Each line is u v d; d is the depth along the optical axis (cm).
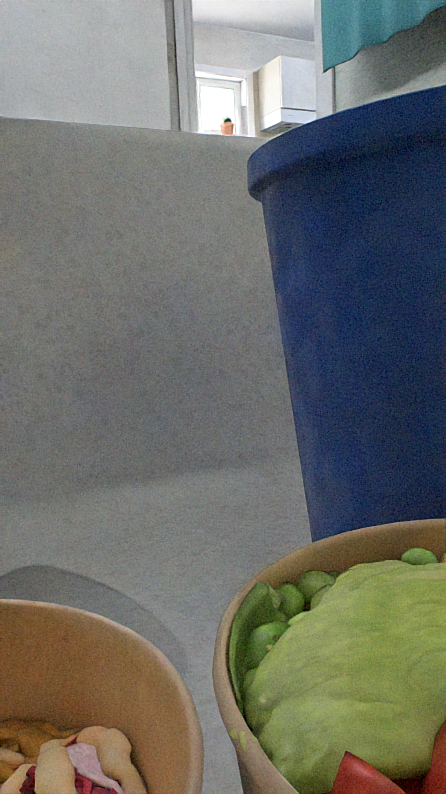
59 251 45.6
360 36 113.6
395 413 23.7
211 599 32.3
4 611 19.6
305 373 27.6
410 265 21.8
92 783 15.7
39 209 45.2
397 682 12.1
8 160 44.4
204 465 49.5
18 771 16.8
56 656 19.0
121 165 48.2
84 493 44.9
